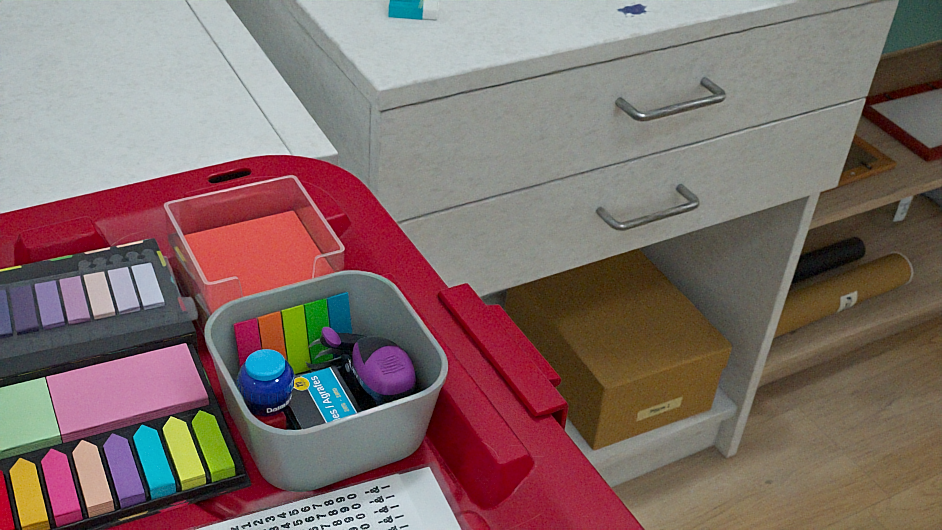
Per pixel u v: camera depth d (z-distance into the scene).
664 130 1.131
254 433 0.562
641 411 1.501
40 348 0.630
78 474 0.570
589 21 1.045
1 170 0.794
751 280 1.494
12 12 0.968
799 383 1.779
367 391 0.603
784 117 1.215
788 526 1.559
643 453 1.578
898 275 1.802
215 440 0.595
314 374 0.629
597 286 1.581
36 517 0.549
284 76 1.129
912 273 1.816
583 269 1.608
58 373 0.625
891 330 1.875
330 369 0.632
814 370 1.804
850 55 1.208
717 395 1.604
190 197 0.742
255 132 0.855
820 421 1.718
